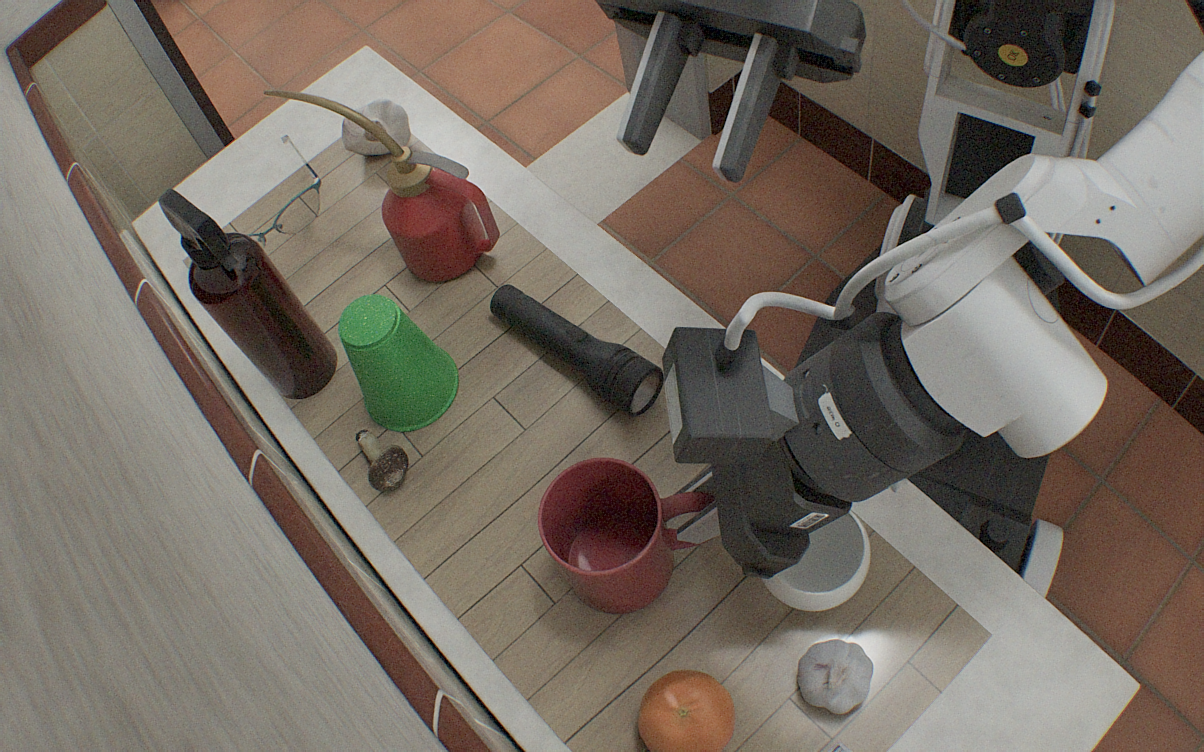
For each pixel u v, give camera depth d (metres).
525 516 0.711
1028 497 1.385
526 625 0.668
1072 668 0.587
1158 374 1.561
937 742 0.581
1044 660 0.594
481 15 2.427
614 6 0.415
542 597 0.677
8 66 0.848
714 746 0.569
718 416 0.470
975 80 1.486
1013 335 0.428
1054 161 0.413
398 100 0.971
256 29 2.589
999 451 1.431
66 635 0.167
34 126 0.766
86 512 0.237
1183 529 1.466
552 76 2.256
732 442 0.471
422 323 0.816
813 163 1.996
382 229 0.879
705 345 0.492
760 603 0.650
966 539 0.649
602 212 2.013
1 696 0.123
